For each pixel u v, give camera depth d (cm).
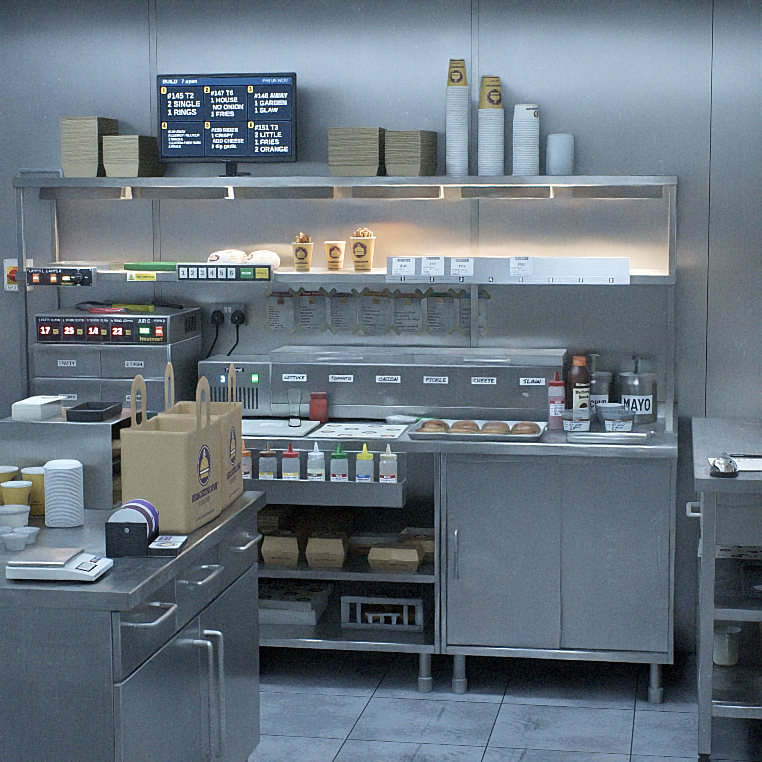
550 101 626.0
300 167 645.1
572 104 624.7
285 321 653.0
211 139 608.6
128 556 396.9
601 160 625.3
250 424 606.1
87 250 663.6
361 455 571.8
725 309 623.8
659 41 616.7
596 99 623.0
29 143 662.6
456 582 581.4
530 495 573.4
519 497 574.2
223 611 448.5
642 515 569.8
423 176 594.7
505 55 626.8
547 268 590.7
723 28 612.2
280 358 625.1
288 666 623.0
